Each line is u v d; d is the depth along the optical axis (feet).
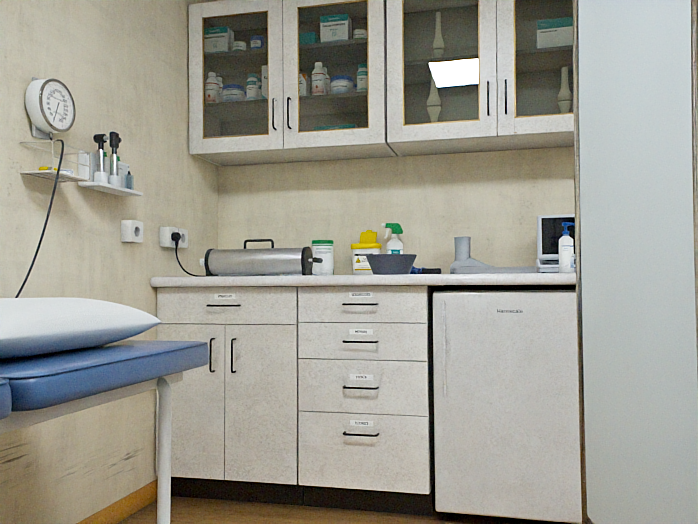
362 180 9.999
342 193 10.069
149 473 8.510
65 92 6.707
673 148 3.554
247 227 10.433
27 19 6.502
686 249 3.413
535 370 7.469
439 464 7.698
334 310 8.064
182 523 7.764
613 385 4.447
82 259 7.234
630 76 4.133
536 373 7.466
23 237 6.380
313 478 8.063
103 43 7.685
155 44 8.803
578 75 5.164
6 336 3.776
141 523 7.787
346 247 10.028
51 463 6.732
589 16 4.902
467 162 9.623
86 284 7.295
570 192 9.263
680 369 3.492
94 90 7.498
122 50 8.054
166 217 8.994
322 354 8.084
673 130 3.554
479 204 9.562
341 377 8.016
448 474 7.669
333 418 8.025
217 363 8.418
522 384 7.499
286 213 10.281
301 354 8.149
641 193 3.966
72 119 6.795
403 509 8.014
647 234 3.883
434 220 9.713
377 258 7.988
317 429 8.069
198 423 8.456
